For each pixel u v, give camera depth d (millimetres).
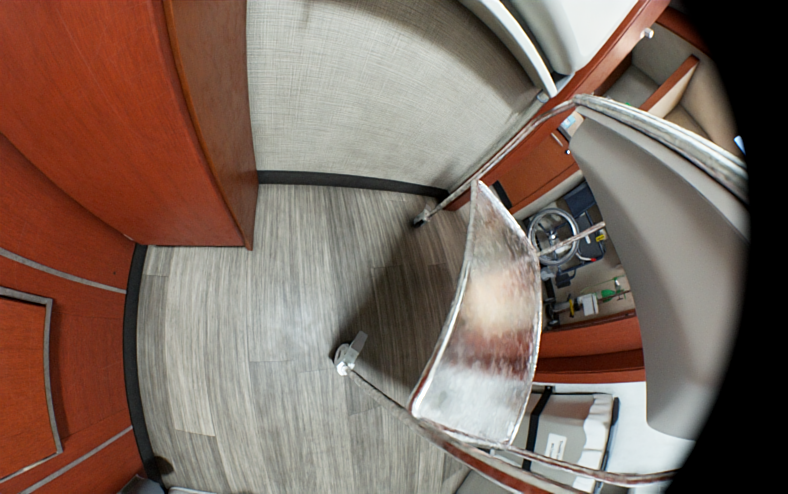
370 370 473
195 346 403
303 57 290
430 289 645
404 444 337
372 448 329
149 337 365
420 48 251
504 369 181
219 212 304
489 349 198
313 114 444
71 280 156
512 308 247
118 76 60
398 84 354
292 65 306
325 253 627
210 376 373
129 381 242
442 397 157
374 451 323
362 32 235
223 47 153
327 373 451
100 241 262
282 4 170
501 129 427
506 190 1090
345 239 667
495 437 107
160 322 399
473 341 202
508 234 356
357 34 240
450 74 297
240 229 422
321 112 440
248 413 345
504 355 195
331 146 563
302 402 395
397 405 164
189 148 166
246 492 172
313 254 617
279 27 217
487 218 352
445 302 631
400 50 266
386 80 347
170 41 67
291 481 232
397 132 512
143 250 459
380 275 631
